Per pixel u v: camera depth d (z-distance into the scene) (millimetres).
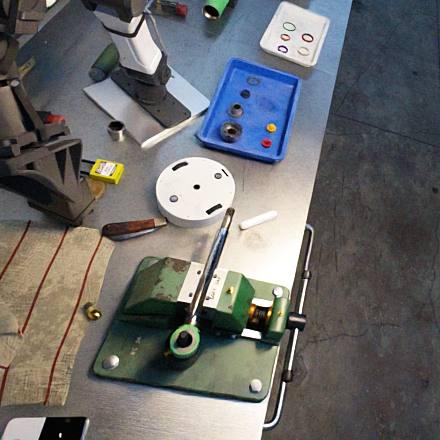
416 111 2673
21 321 655
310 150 1060
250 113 1058
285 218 922
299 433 1434
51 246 731
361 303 1787
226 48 1171
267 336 731
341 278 1823
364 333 1715
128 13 635
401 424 1562
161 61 866
